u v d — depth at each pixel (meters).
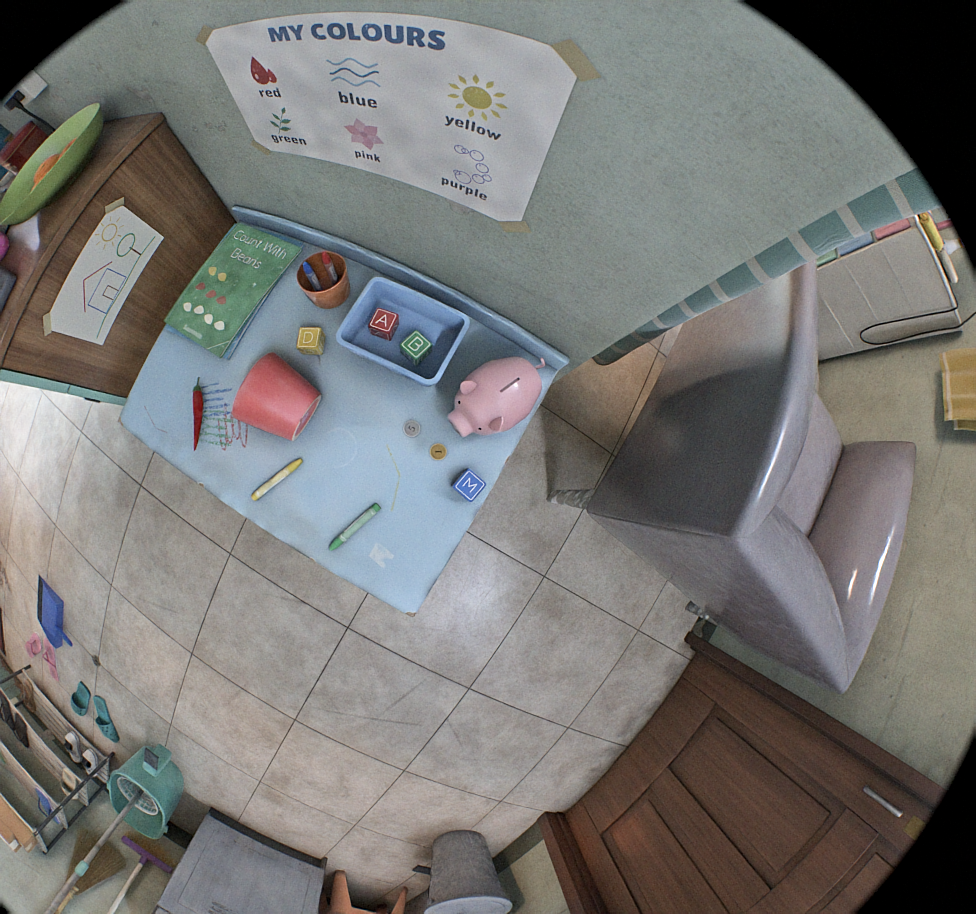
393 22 0.099
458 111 0.190
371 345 0.557
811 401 0.342
